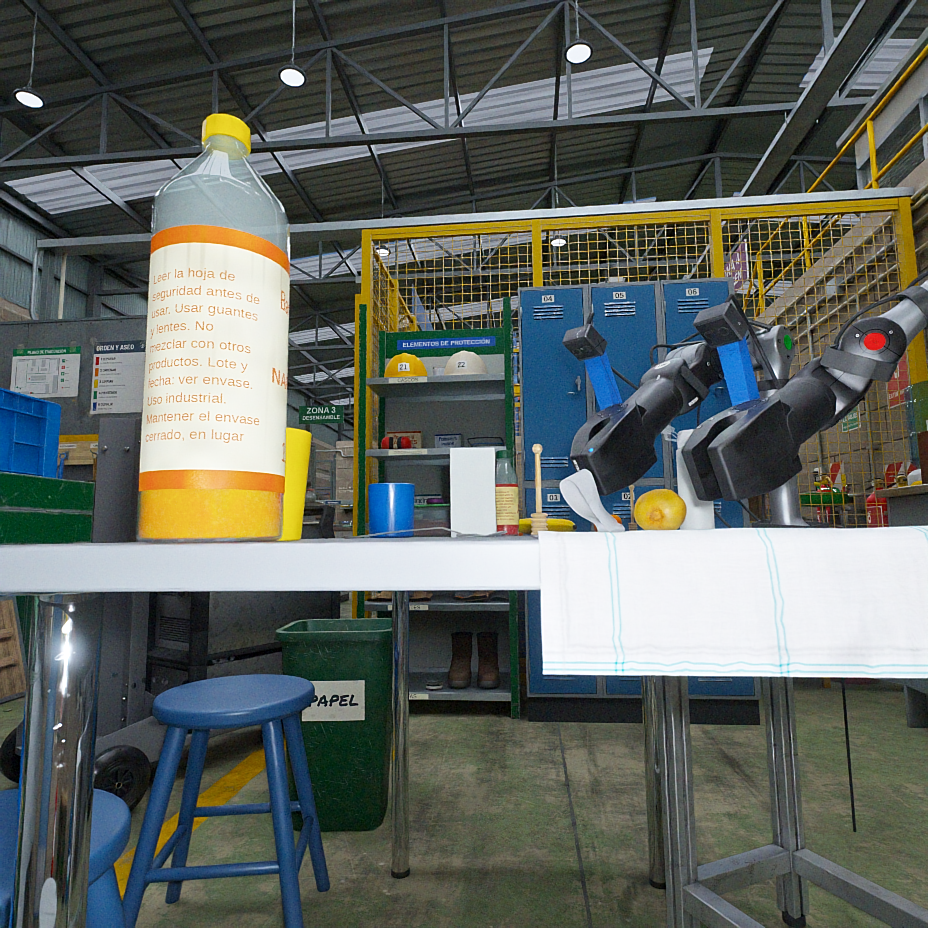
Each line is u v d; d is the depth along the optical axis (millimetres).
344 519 11500
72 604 385
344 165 10642
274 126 9465
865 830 1536
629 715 2429
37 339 3418
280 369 434
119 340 3370
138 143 9438
